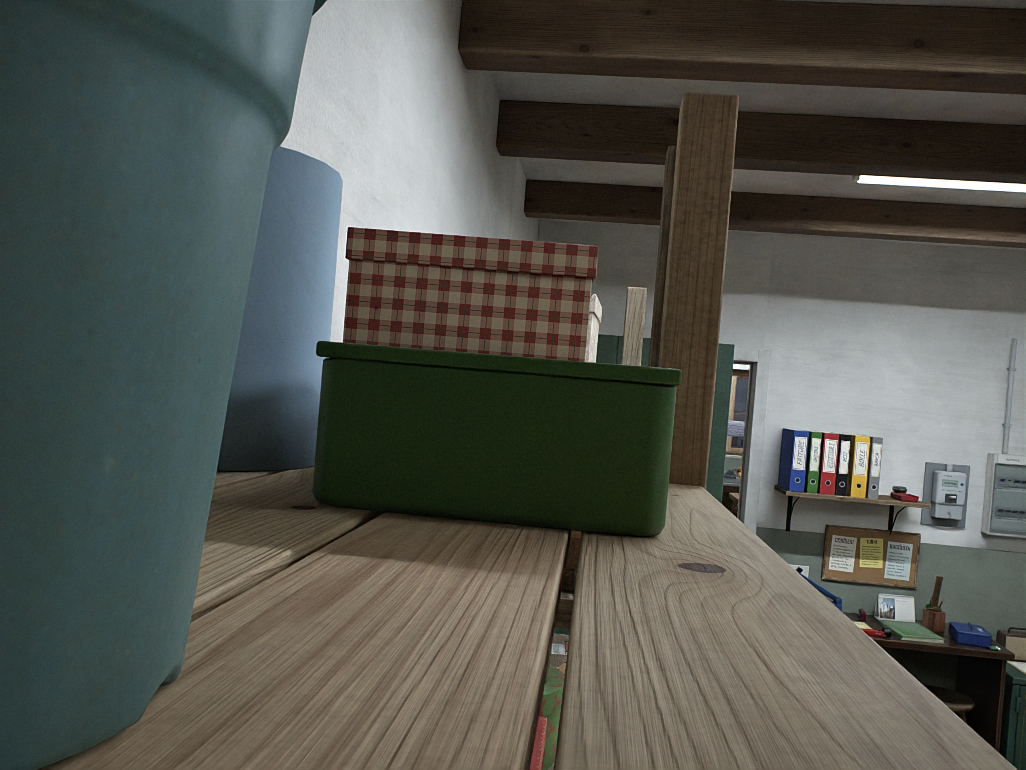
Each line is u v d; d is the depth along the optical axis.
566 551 0.412
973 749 0.185
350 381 0.437
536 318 0.968
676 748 0.173
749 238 4.845
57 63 0.124
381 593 0.276
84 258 0.131
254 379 0.557
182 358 0.153
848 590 4.782
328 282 0.616
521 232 4.000
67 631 0.139
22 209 0.123
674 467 0.711
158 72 0.137
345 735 0.166
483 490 0.429
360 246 0.971
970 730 0.196
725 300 4.857
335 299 1.322
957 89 2.103
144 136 0.137
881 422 4.767
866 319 4.778
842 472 4.507
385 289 0.974
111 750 0.151
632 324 2.023
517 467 0.428
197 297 0.154
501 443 0.429
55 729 0.140
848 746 0.181
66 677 0.140
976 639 4.283
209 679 0.189
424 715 0.179
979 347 4.716
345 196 1.330
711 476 3.513
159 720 0.166
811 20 2.030
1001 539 4.700
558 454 0.426
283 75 0.168
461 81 2.205
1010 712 4.294
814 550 4.802
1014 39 1.983
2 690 0.132
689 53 2.058
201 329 0.158
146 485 0.149
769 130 2.824
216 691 0.182
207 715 0.170
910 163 2.778
